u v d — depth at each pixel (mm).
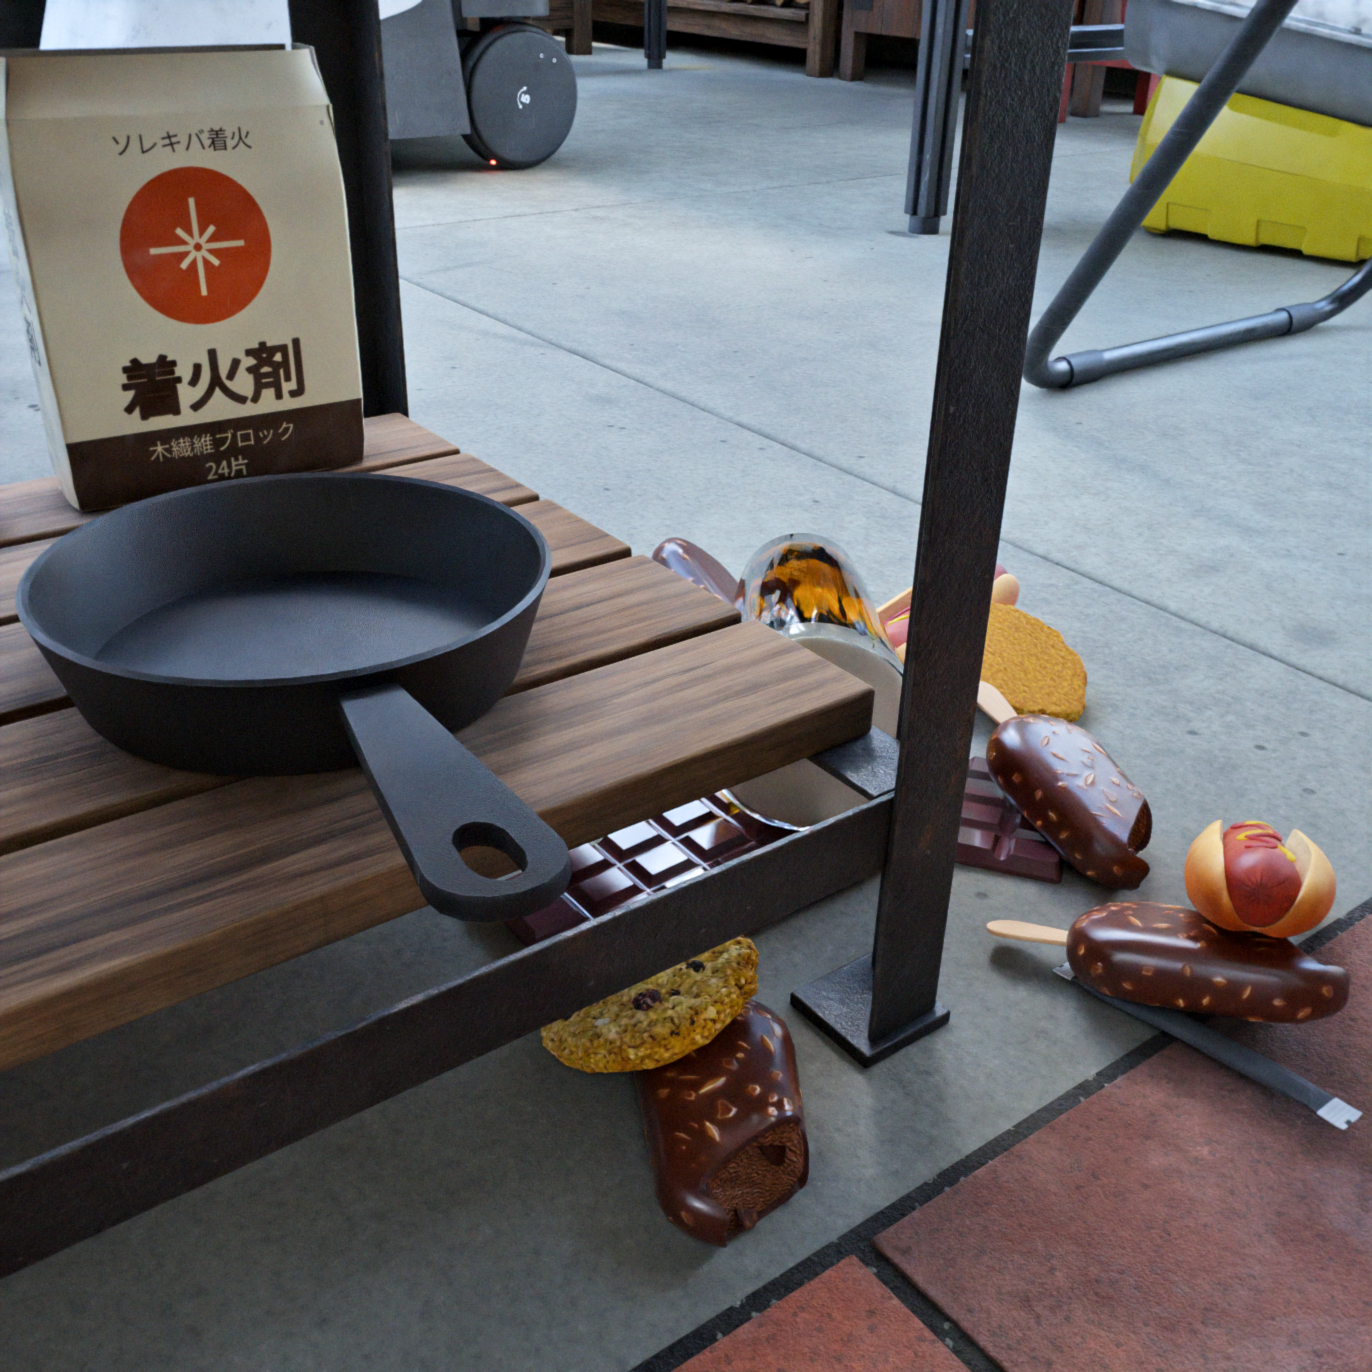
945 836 456
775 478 967
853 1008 495
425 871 296
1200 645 762
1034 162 358
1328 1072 478
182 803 393
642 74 3196
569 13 3495
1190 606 805
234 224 556
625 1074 473
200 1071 469
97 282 537
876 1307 394
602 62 3409
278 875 365
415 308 1340
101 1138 310
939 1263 406
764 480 963
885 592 811
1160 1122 456
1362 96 1520
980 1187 431
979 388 379
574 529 570
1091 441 1052
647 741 428
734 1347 382
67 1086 462
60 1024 329
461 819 317
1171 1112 460
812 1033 492
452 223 1701
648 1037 432
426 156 2119
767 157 2193
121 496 576
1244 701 709
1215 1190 432
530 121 1993
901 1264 406
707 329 1301
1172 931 488
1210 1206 427
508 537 486
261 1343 382
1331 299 1350
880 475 978
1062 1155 443
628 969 394
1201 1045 479
